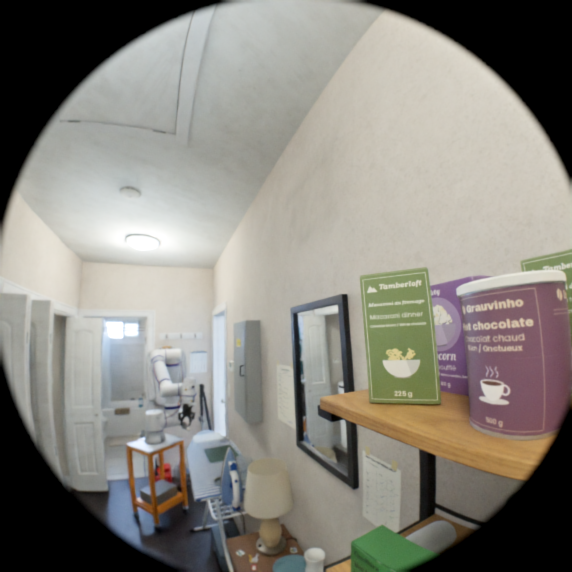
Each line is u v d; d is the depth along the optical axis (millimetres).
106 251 2725
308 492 1014
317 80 950
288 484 1046
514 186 399
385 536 342
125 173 1446
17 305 1235
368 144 753
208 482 1425
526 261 290
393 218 664
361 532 706
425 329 323
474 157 464
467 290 228
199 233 2426
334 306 878
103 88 851
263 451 1531
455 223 507
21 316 1239
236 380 1773
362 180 779
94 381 2667
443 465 500
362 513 712
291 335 1213
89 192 1587
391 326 340
